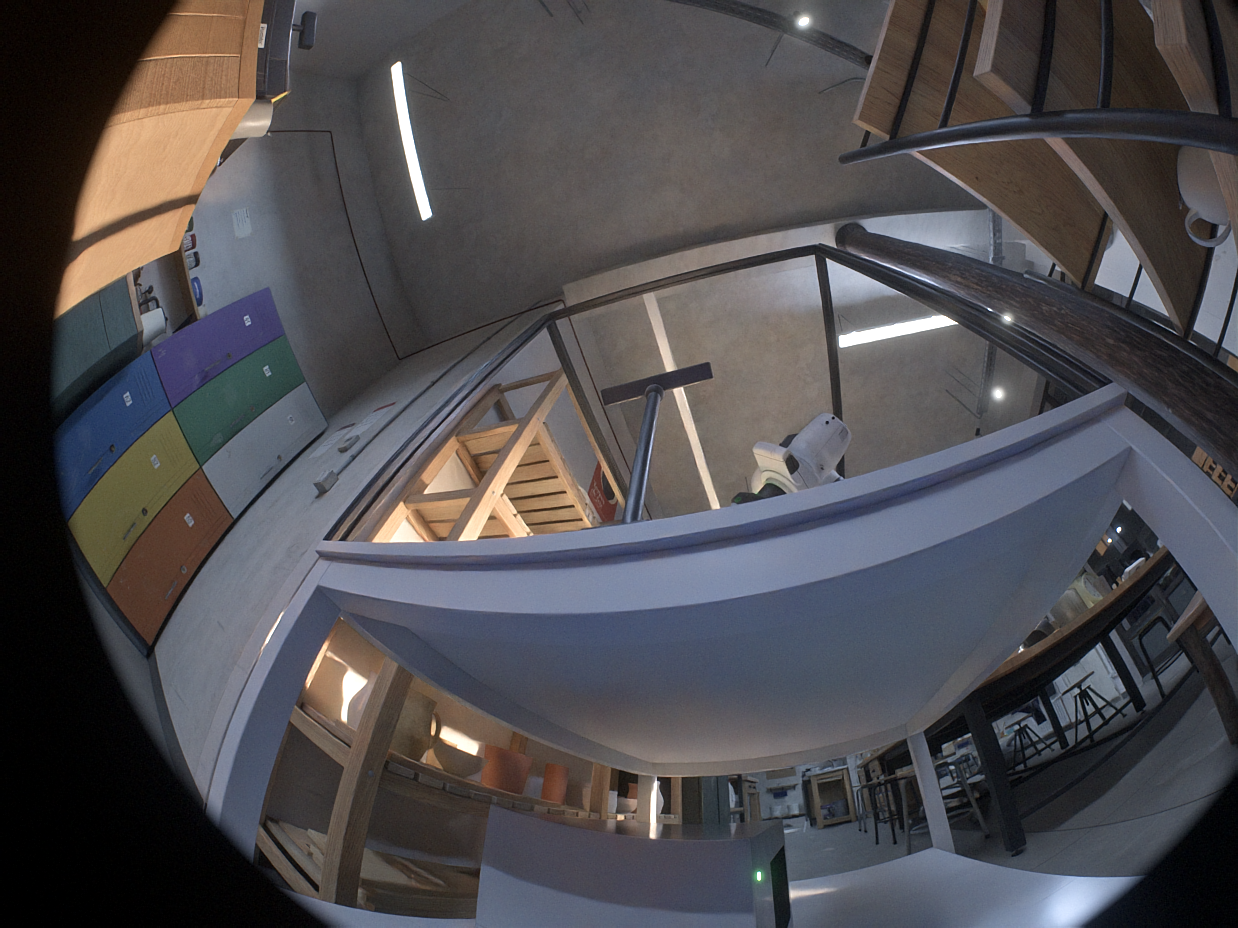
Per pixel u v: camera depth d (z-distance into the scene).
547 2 1.645
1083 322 0.630
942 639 0.379
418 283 2.639
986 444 0.226
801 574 0.199
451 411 0.639
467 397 0.691
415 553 0.264
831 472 0.665
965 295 1.187
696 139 2.288
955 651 0.421
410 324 2.704
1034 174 0.467
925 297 0.552
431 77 1.803
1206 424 0.262
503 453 0.927
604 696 0.416
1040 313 0.789
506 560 0.253
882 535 0.205
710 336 2.994
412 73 1.740
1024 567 0.311
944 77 0.404
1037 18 0.137
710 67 2.025
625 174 2.389
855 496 0.228
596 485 2.373
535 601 0.218
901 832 1.119
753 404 3.296
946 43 0.369
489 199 2.386
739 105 2.170
